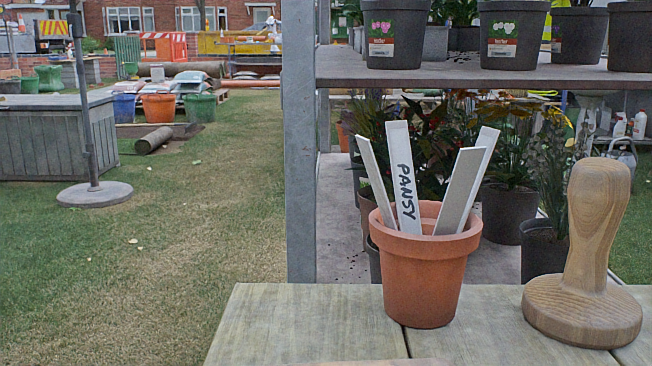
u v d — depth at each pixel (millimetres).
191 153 4460
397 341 307
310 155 536
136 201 3222
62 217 2920
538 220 885
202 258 2413
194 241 2615
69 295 2066
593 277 307
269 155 4373
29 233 2713
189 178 3723
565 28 771
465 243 295
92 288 2115
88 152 3137
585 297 309
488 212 1078
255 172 3871
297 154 536
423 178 744
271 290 367
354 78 546
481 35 662
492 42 644
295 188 546
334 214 1253
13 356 1670
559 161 766
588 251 305
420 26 637
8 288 2113
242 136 5188
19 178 3601
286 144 533
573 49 772
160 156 4333
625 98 4876
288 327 321
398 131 345
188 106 5853
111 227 2778
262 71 11636
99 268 2313
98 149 3695
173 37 9187
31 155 3548
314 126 529
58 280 2210
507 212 1046
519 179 1066
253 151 4560
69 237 2648
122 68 10755
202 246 2547
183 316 1941
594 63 779
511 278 929
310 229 559
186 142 4919
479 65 740
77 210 3056
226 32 13098
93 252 2459
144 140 4380
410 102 756
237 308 343
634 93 4884
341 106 7143
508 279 926
